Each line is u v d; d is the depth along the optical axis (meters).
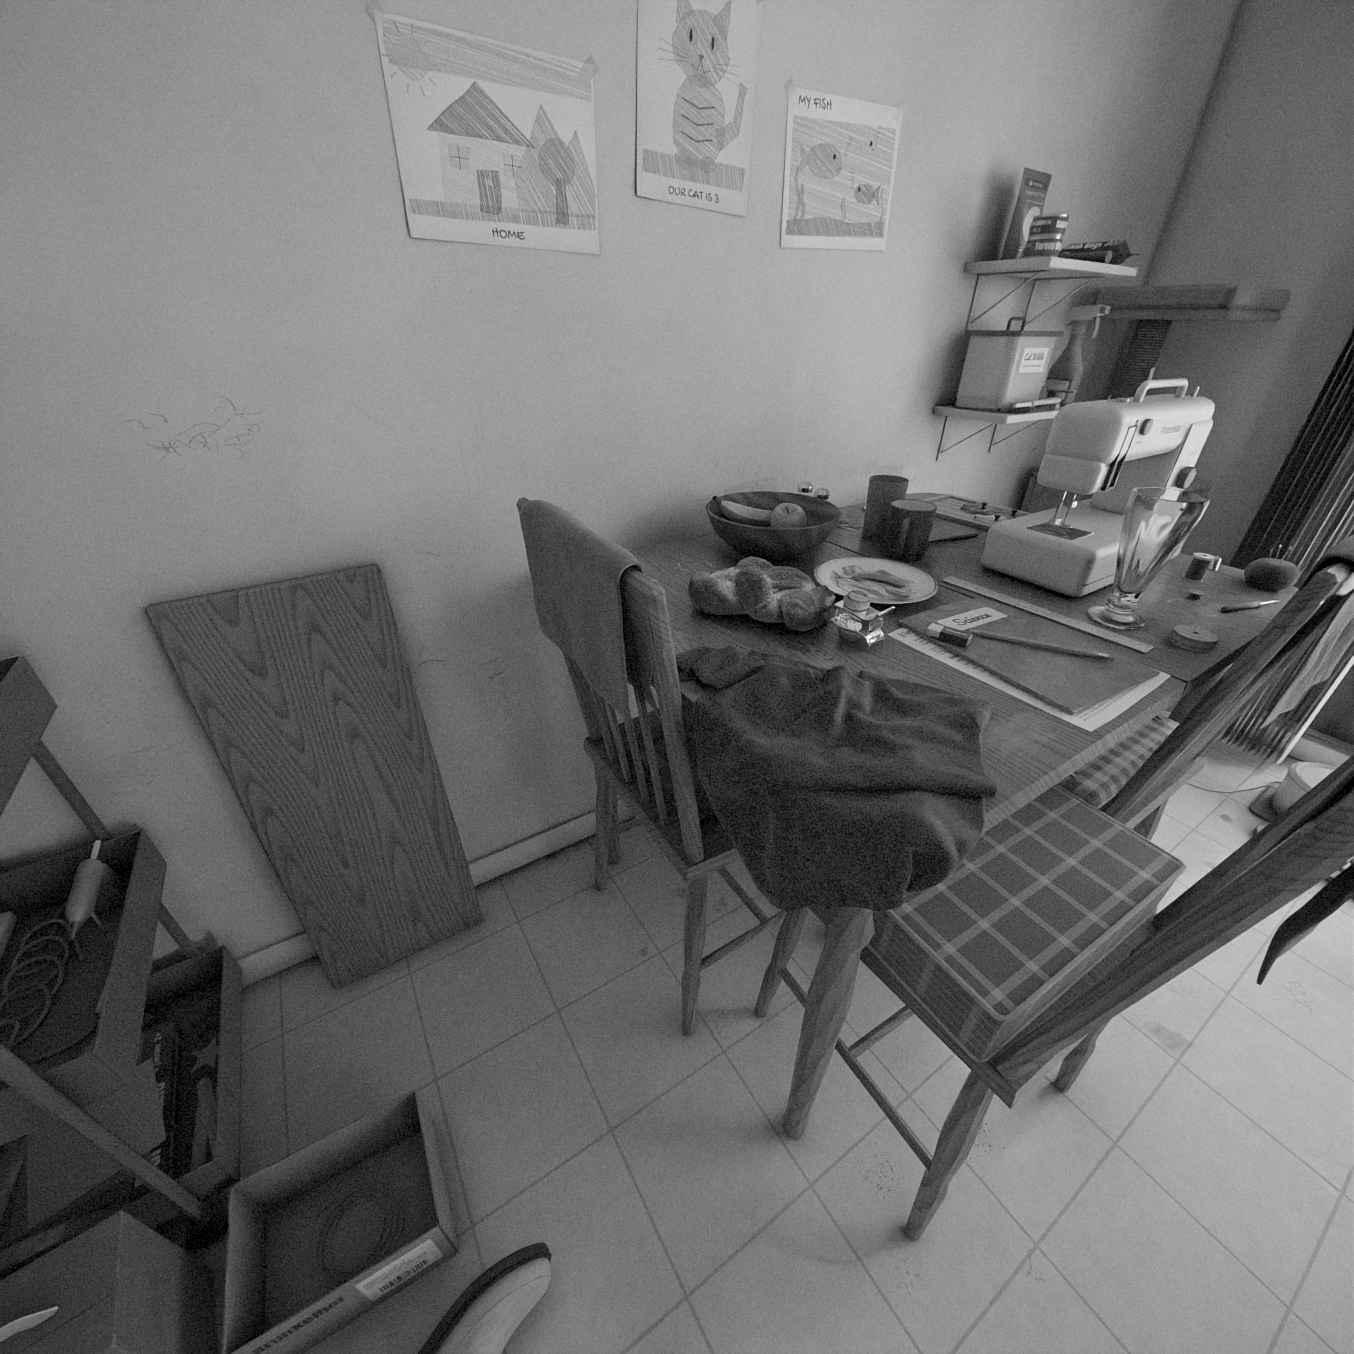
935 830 0.474
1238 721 1.779
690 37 0.816
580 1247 0.808
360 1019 1.077
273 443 0.778
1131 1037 1.050
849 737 0.593
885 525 1.122
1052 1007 0.658
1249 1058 1.016
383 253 0.748
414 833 1.093
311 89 0.647
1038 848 0.748
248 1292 0.724
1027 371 1.318
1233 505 1.668
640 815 0.935
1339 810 0.307
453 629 1.037
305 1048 1.032
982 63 1.080
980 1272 0.785
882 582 0.949
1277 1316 0.742
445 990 1.126
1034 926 0.651
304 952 1.166
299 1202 0.844
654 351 1.001
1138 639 0.798
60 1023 0.693
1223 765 1.707
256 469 0.781
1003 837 0.765
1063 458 0.869
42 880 0.823
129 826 0.896
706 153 0.898
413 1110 0.893
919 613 0.846
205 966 1.024
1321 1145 0.903
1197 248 1.576
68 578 0.727
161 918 0.946
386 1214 0.834
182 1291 0.696
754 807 0.598
